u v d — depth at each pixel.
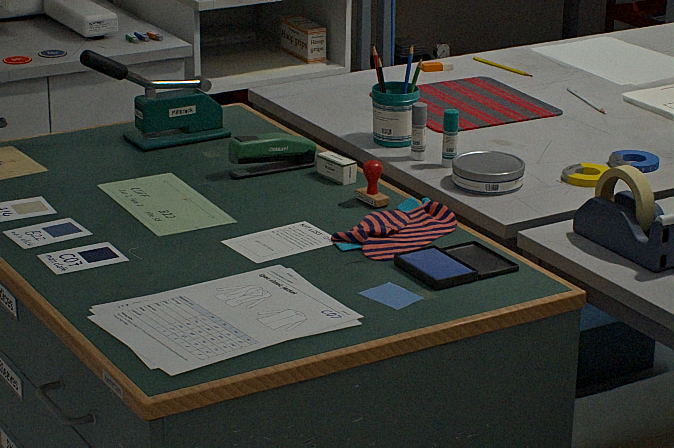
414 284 2.234
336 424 2.071
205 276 2.250
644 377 3.334
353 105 2.947
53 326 2.121
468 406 2.184
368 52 4.533
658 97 2.969
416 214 2.470
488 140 2.768
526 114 2.896
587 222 2.337
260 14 4.918
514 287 2.229
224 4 4.226
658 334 2.154
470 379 2.170
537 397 2.248
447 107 2.929
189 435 1.954
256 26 4.950
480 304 2.174
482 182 2.506
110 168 2.666
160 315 2.116
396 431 2.130
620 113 2.924
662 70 3.184
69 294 2.186
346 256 2.325
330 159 2.615
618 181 2.582
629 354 3.328
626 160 2.674
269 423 2.013
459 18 5.473
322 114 2.893
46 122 4.048
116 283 2.223
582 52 3.303
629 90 3.062
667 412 3.045
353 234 2.358
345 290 2.211
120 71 2.705
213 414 1.963
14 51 4.084
